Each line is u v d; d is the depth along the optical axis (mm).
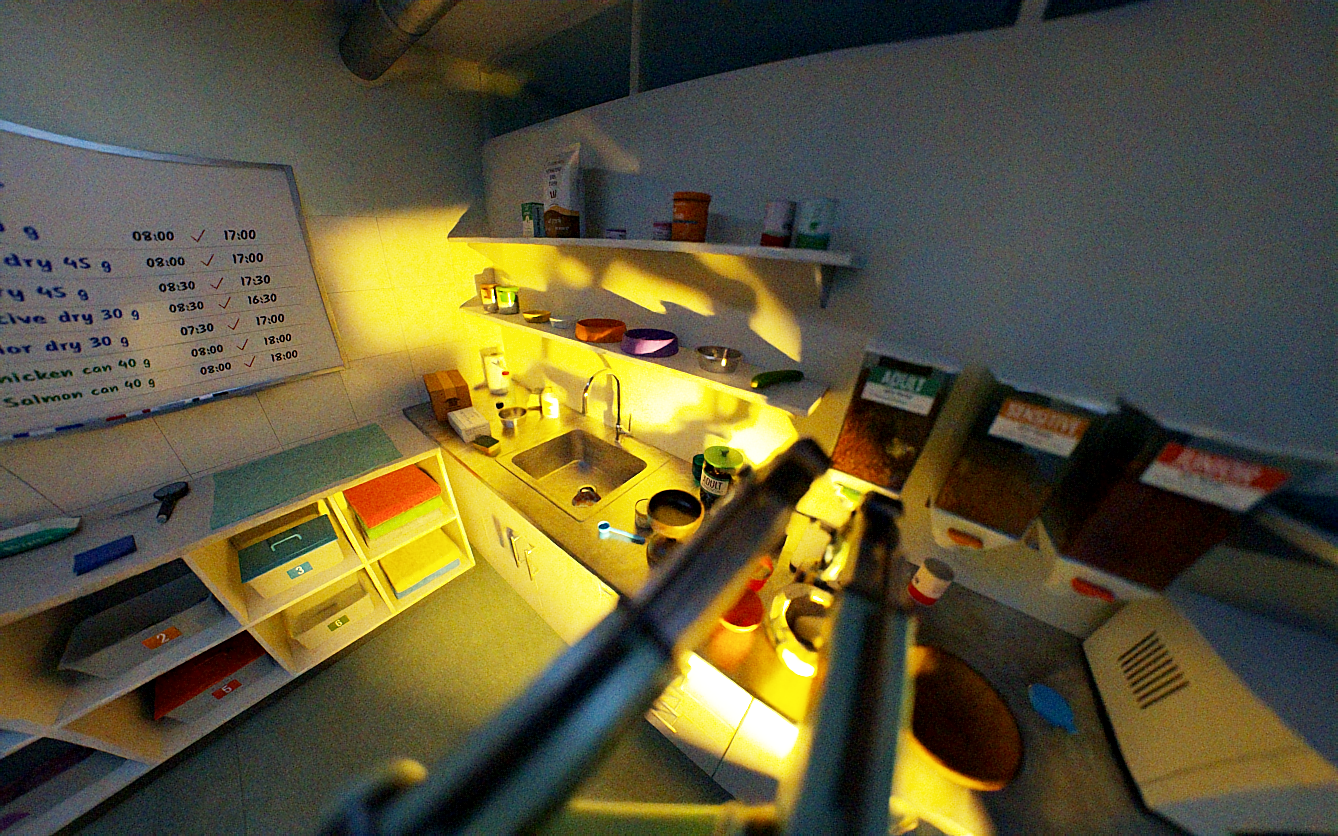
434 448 1394
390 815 225
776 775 781
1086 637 729
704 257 1041
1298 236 406
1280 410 457
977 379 729
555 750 249
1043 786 489
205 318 988
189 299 942
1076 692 623
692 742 1005
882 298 794
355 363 1421
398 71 1171
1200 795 410
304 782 971
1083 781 491
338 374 1381
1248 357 461
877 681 298
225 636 960
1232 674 425
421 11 756
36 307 727
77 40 679
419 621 1554
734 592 367
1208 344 484
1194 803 417
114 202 765
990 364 646
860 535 487
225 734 1040
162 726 952
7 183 666
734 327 1062
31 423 766
